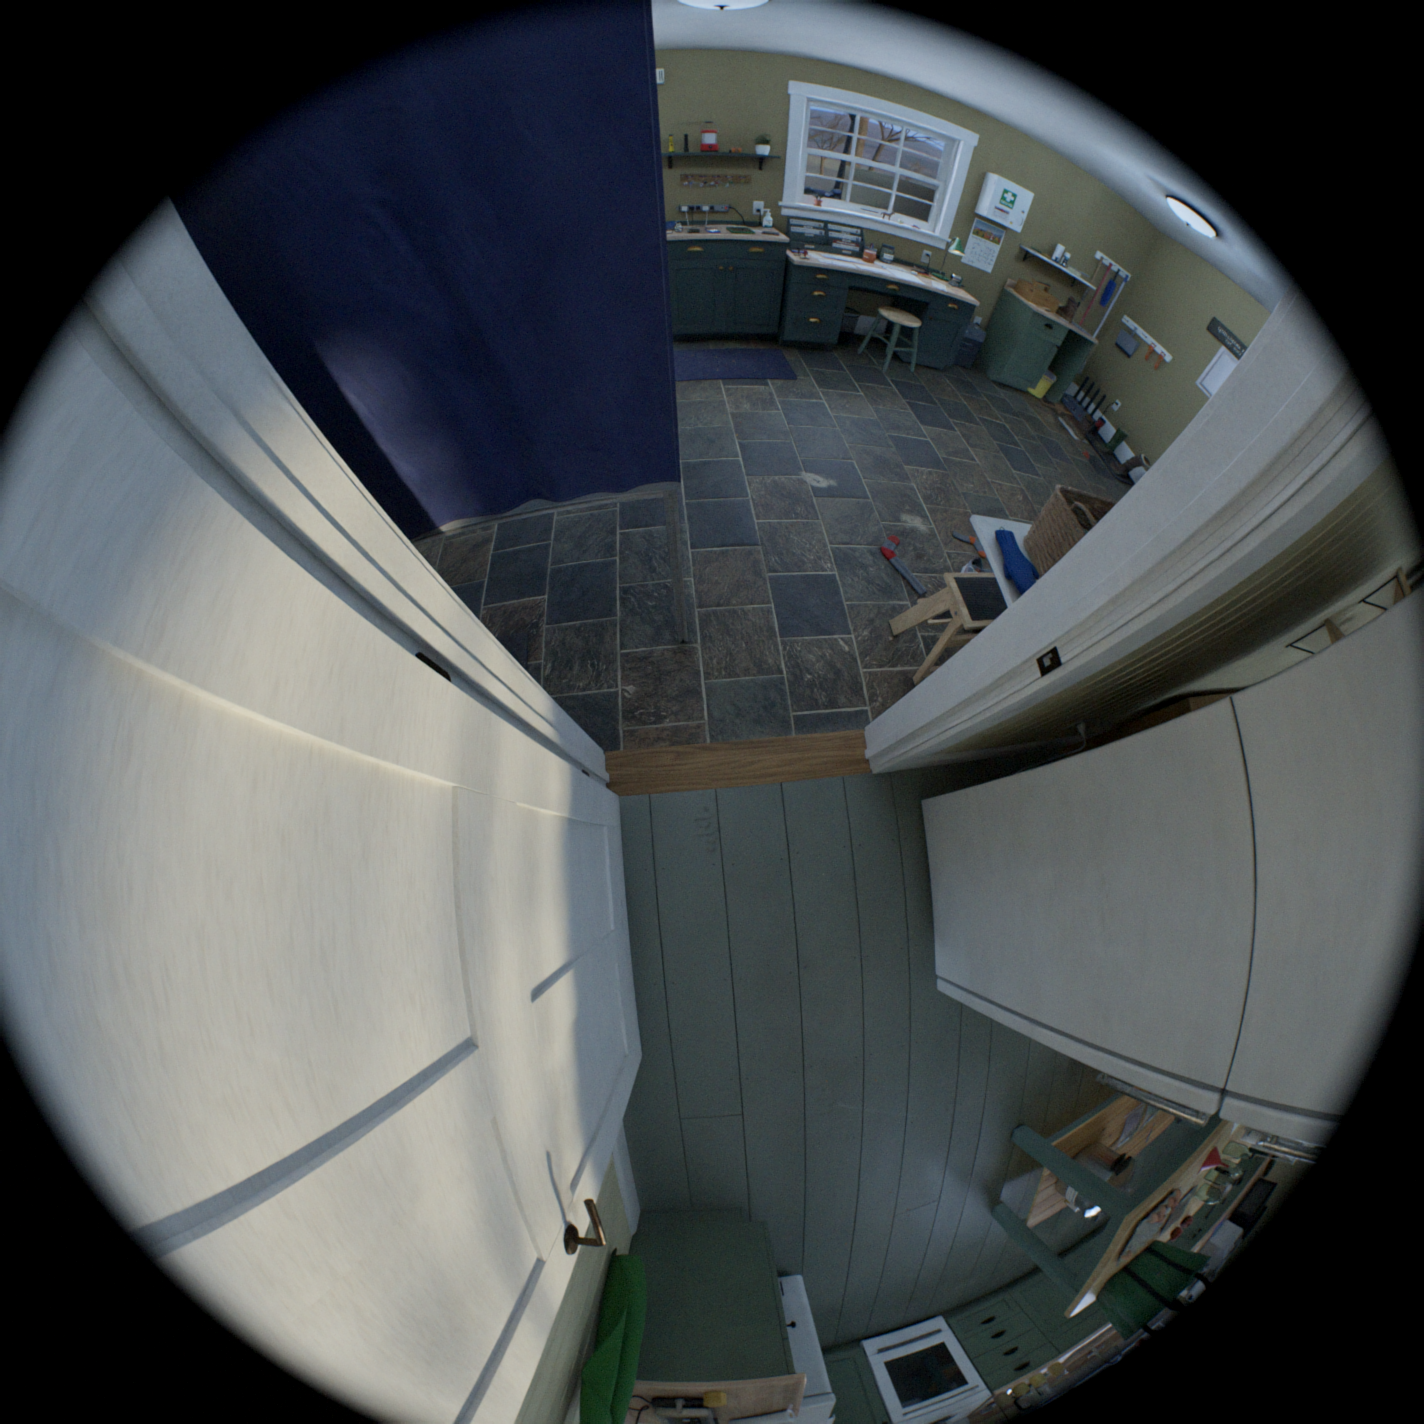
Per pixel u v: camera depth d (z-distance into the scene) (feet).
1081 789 2.164
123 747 0.261
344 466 0.915
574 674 5.263
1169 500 0.849
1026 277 4.460
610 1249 2.195
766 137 2.522
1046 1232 2.295
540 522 5.953
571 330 1.458
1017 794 2.899
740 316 6.688
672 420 2.165
